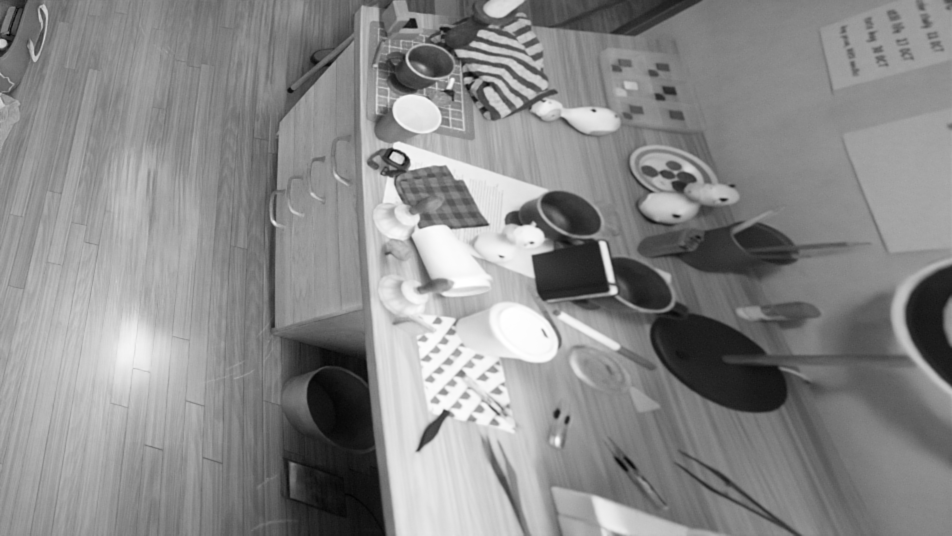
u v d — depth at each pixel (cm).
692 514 112.7
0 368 185.0
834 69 128.9
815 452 117.9
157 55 238.4
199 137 222.1
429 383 118.0
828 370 122.2
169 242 203.7
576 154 140.0
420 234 125.8
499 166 138.2
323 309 153.1
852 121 125.4
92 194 210.7
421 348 120.6
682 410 119.1
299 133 192.7
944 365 99.9
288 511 172.8
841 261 122.8
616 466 114.7
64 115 224.9
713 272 129.9
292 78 234.8
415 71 136.0
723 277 129.5
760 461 116.7
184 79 233.5
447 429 115.1
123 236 204.1
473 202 134.0
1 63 208.6
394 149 131.6
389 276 125.7
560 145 140.9
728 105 142.7
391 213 128.2
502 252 123.5
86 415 180.1
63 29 243.1
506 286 126.7
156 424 179.8
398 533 108.3
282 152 205.5
